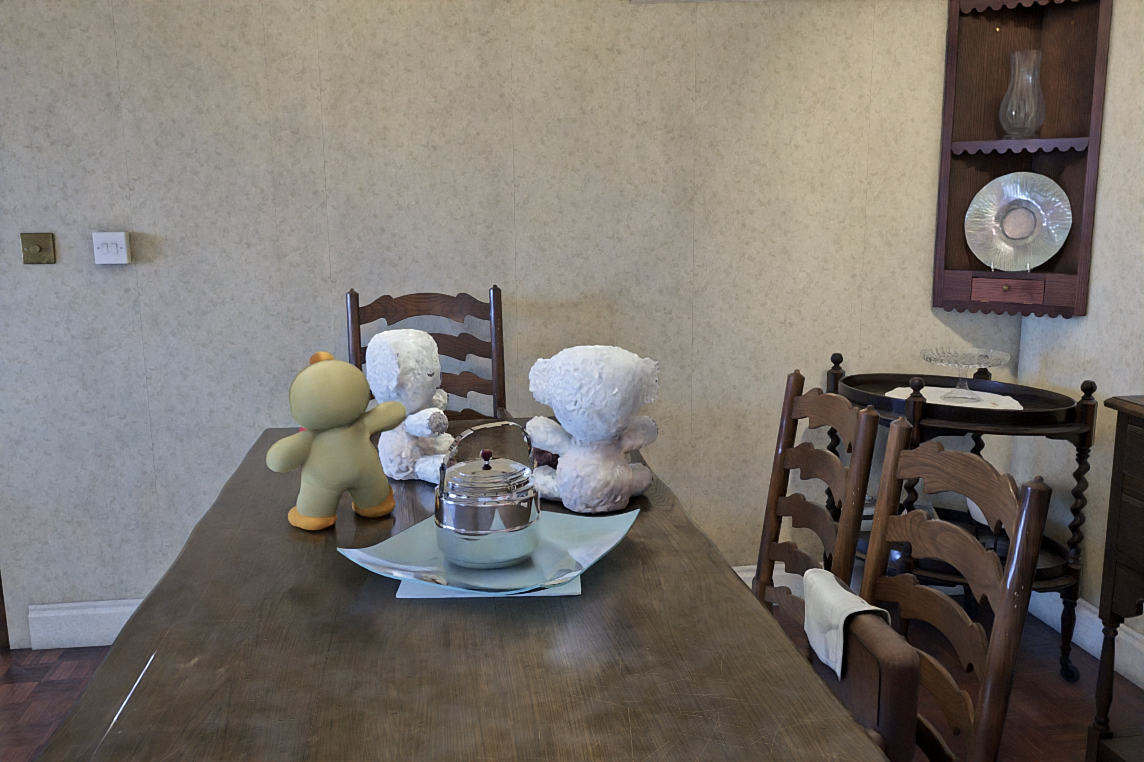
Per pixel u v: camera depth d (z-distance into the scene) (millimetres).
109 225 2736
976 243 3034
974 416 2544
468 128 2805
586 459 1696
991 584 1322
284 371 2867
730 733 1019
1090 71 2742
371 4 2714
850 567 1685
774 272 2990
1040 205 2985
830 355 3060
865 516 2947
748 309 3002
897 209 3001
